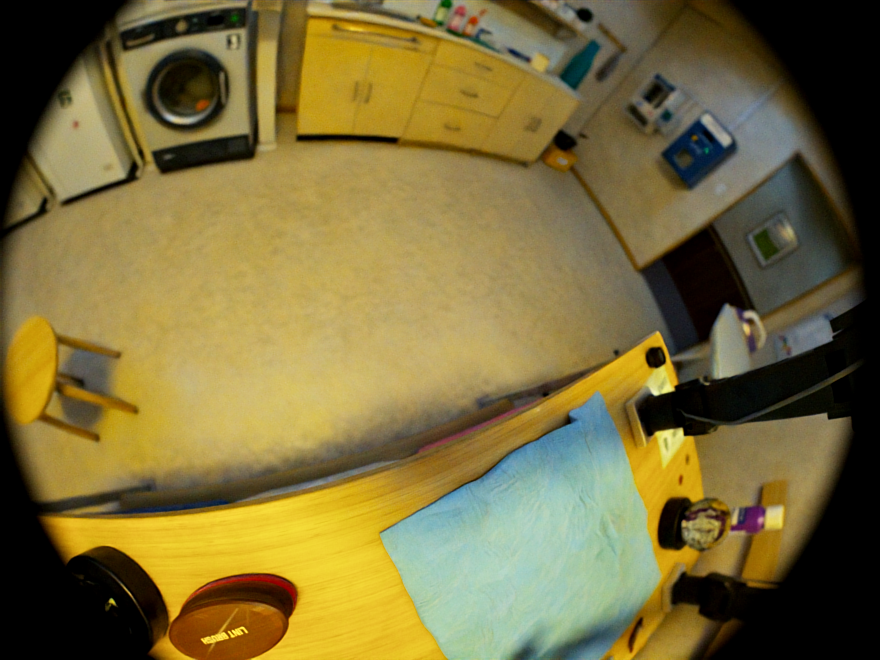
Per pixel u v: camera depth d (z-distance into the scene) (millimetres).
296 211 1209
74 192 621
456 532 210
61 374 402
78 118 370
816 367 71
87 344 471
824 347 63
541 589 205
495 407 950
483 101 1469
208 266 946
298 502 183
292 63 1178
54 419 296
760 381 137
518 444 275
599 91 1915
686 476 368
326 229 1229
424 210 1508
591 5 1025
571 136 2376
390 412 1009
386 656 134
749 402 150
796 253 1241
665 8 857
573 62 1549
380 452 757
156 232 884
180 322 820
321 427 897
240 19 522
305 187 1286
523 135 1838
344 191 1364
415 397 1068
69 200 632
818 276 1014
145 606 63
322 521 183
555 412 309
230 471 708
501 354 1297
